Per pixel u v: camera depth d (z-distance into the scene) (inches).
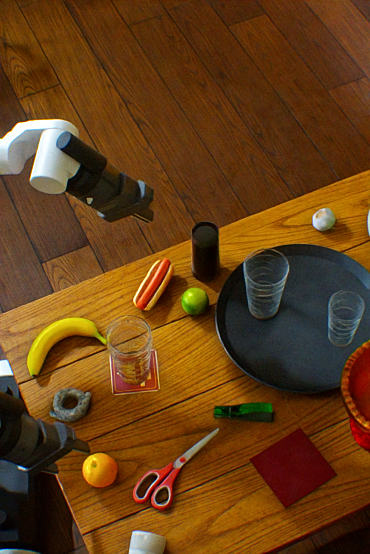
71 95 135.20
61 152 66.70
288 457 72.96
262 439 73.98
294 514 70.49
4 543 91.92
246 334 78.96
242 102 133.12
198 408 75.68
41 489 100.05
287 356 77.67
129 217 122.85
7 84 137.04
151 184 125.67
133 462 73.36
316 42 139.35
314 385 76.13
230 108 132.57
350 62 136.83
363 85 134.20
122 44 140.58
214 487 71.97
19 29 143.51
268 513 70.63
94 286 82.38
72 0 146.68
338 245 83.72
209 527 70.23
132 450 73.91
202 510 70.99
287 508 70.78
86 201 69.93
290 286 81.35
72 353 78.85
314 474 72.09
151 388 76.73
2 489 95.21
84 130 131.39
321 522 70.04
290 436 73.92
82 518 70.98
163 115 132.32
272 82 135.07
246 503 71.15
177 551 69.30
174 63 137.91
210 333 79.40
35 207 124.37
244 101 133.22
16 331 80.21
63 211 123.81
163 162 127.65
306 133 129.54
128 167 127.42
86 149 66.41
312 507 70.73
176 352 78.54
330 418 74.70
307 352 77.80
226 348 77.57
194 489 71.95
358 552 97.65
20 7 146.37
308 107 132.18
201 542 69.61
